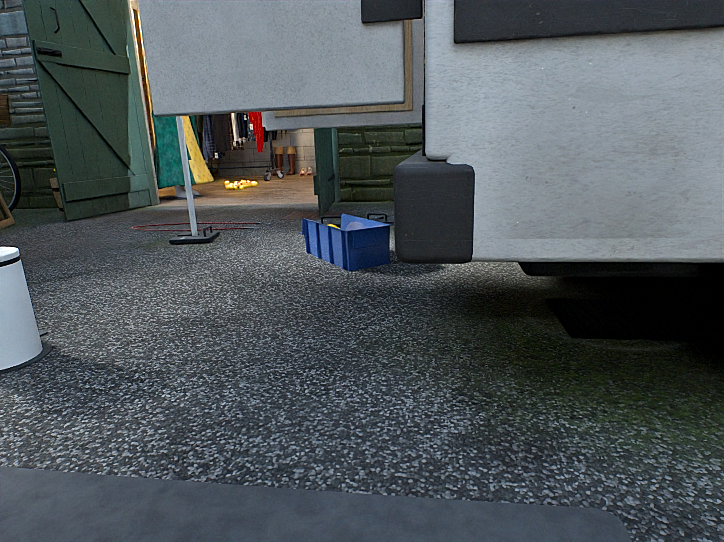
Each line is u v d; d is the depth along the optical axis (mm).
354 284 1670
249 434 825
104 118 3685
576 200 685
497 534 594
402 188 715
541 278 1653
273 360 1105
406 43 1990
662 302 1375
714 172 645
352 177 3880
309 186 5556
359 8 840
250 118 6362
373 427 831
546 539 584
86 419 889
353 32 853
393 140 3747
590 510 626
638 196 670
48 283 1839
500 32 629
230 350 1169
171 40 908
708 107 625
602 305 1368
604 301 1400
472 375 999
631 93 635
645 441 761
